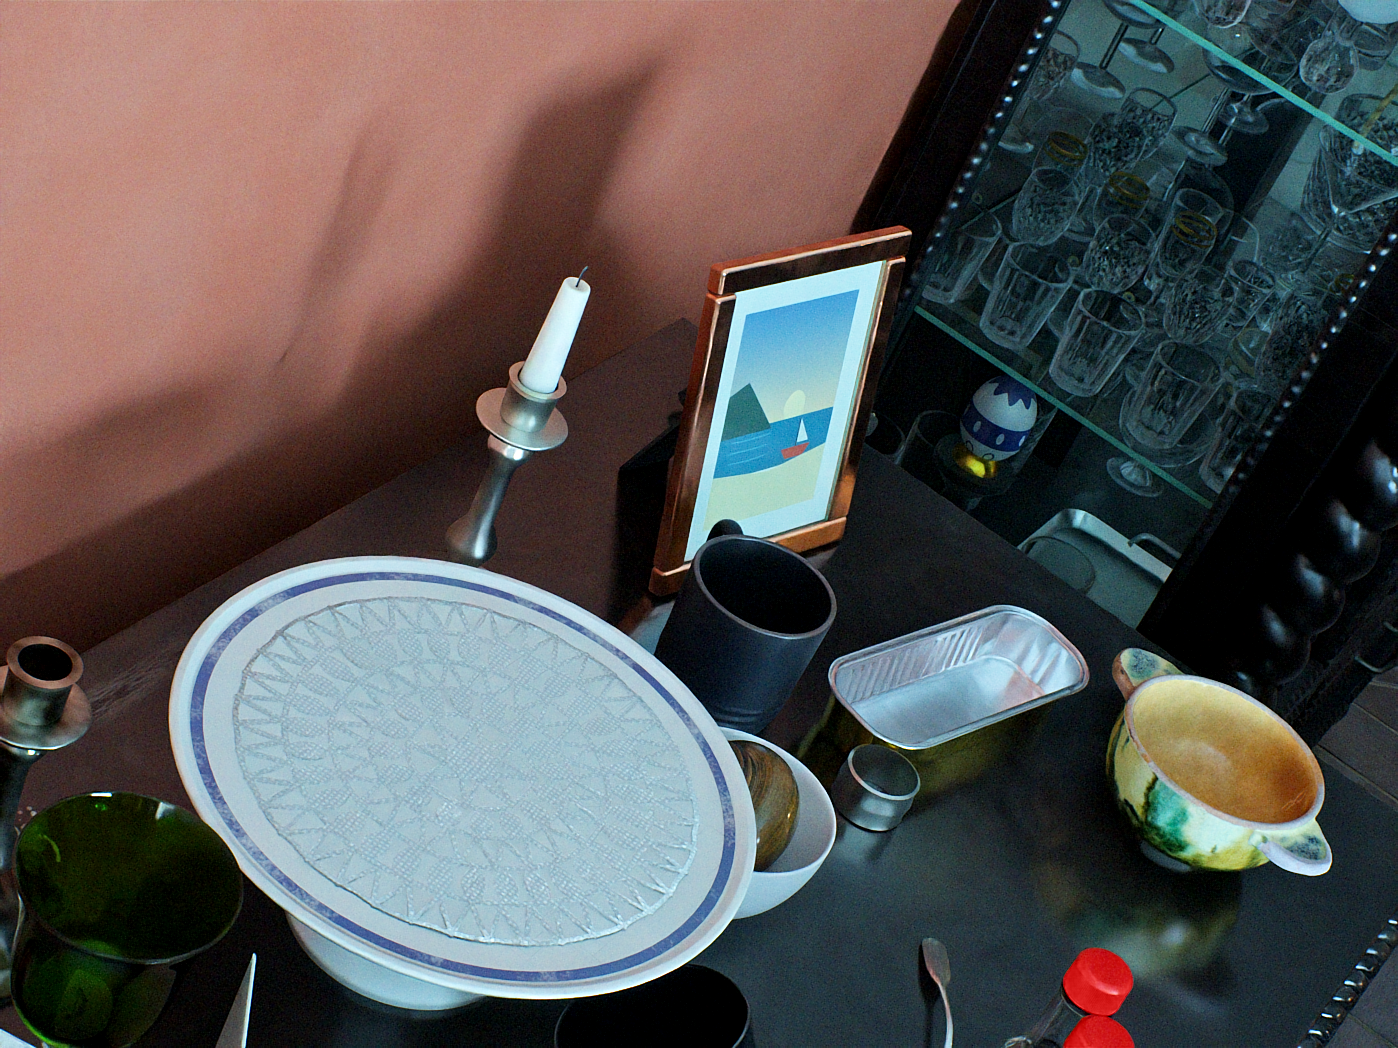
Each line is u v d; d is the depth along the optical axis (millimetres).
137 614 1713
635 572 1719
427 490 1709
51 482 1520
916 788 1609
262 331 1617
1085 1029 1289
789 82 2085
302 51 1458
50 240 1369
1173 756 1737
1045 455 3030
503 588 1480
